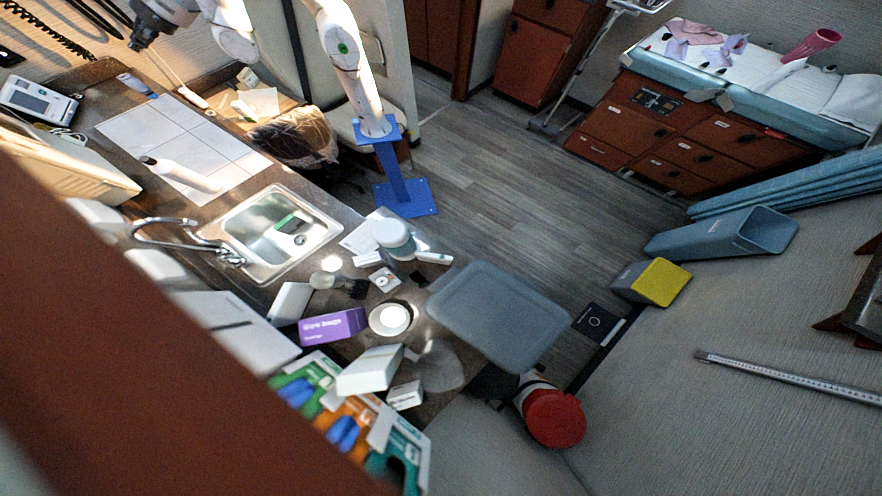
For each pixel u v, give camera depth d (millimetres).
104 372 93
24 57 770
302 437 119
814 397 662
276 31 1036
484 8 1443
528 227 1702
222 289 597
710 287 1220
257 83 1140
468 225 1701
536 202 1771
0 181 154
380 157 1134
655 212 1756
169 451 84
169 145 805
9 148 469
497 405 1157
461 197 1776
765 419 695
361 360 488
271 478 95
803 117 1036
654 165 1611
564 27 1373
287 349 421
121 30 854
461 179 1829
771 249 1117
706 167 1434
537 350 398
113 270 144
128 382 95
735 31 1241
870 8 993
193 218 721
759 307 965
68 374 86
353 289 648
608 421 1031
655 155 1564
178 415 95
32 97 764
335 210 736
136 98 878
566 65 1640
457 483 497
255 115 1047
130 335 113
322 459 115
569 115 2059
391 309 638
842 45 1101
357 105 810
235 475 89
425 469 389
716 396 826
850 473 532
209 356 130
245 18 543
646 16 1375
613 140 1625
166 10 536
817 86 1094
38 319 96
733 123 1188
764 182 1260
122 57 900
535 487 674
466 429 738
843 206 1059
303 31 1098
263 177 772
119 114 847
